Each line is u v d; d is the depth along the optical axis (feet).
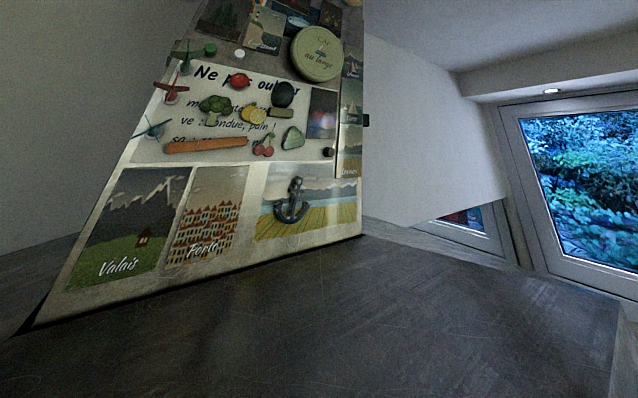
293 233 0.825
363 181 2.106
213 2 0.944
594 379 0.603
